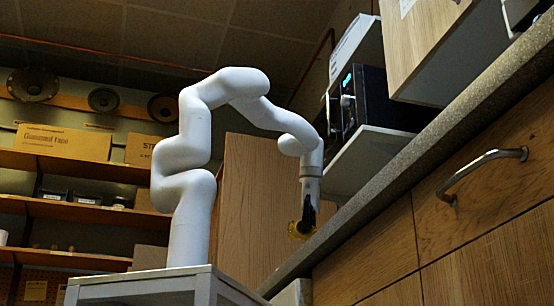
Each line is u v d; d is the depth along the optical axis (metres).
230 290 1.097
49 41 3.313
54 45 3.323
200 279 1.024
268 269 2.469
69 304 1.097
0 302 2.704
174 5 3.213
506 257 0.690
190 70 3.534
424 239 0.884
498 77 0.694
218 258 2.432
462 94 0.767
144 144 3.052
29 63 3.713
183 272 1.043
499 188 0.722
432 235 0.863
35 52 3.608
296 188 2.704
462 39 1.443
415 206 0.927
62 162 2.923
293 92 3.755
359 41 2.012
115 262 2.749
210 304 1.000
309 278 1.473
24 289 2.762
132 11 3.260
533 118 0.679
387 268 0.992
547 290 0.616
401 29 1.679
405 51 1.631
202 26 3.371
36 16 3.305
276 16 3.286
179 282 1.038
